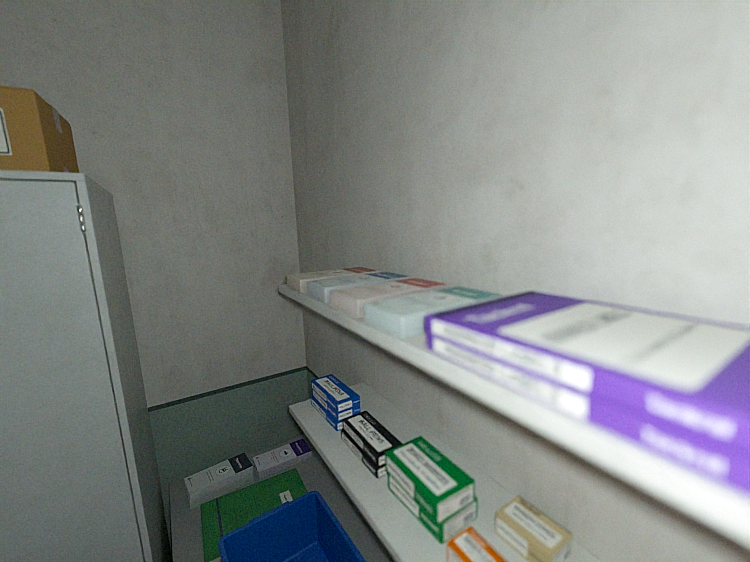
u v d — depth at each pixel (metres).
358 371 1.082
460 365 0.365
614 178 0.421
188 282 1.213
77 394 0.679
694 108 0.353
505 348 0.314
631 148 0.403
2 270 0.599
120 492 0.743
